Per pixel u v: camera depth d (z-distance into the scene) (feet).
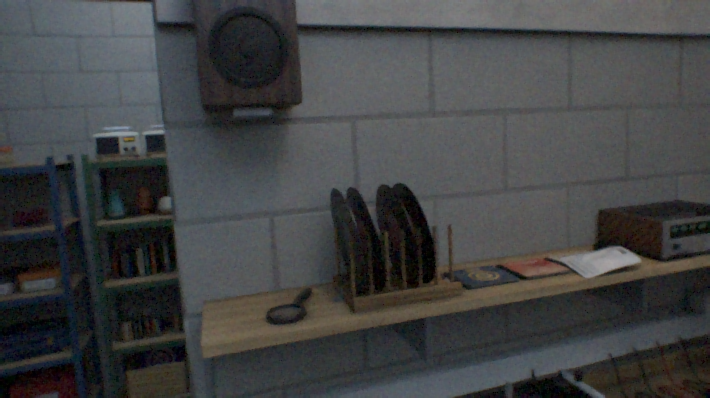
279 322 3.265
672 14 4.869
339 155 4.052
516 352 4.729
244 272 3.912
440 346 4.570
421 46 4.172
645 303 4.257
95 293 11.034
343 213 3.549
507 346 4.813
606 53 4.791
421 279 3.625
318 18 3.769
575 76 4.704
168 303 11.565
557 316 4.962
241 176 3.822
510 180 4.601
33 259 10.563
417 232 3.577
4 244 10.366
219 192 3.784
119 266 10.371
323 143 3.998
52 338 9.756
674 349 5.564
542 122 4.644
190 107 3.646
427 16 4.048
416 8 4.010
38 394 9.799
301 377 4.170
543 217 4.772
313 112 3.940
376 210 4.108
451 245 3.672
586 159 4.853
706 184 5.426
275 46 3.206
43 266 10.091
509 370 4.636
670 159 5.213
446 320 4.559
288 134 3.900
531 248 4.767
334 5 3.796
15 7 9.978
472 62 4.339
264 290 3.980
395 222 3.699
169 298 11.559
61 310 10.855
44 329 9.868
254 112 3.345
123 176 10.947
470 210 4.508
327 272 4.131
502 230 4.640
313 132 3.961
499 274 4.012
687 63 5.139
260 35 3.170
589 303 5.077
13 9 9.972
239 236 3.867
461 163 4.421
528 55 4.511
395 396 4.280
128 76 10.748
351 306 3.459
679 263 4.199
